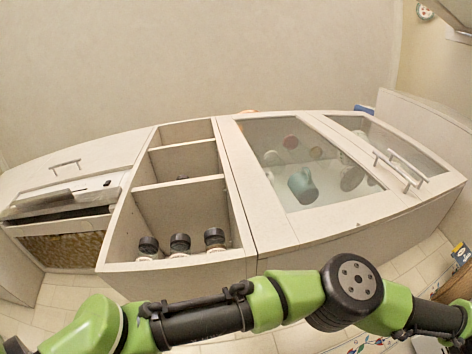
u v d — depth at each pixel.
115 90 1.123
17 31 0.480
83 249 0.467
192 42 1.057
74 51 0.837
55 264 0.493
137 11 0.820
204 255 0.286
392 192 0.379
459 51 0.573
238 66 1.224
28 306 0.361
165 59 1.089
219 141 0.615
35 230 0.378
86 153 0.642
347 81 1.404
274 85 1.356
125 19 0.831
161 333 0.097
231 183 0.432
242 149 0.562
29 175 0.551
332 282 0.130
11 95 0.770
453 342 0.073
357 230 0.319
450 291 0.232
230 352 0.390
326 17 1.035
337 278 0.133
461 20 0.333
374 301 0.114
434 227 0.544
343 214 0.339
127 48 0.967
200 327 0.108
